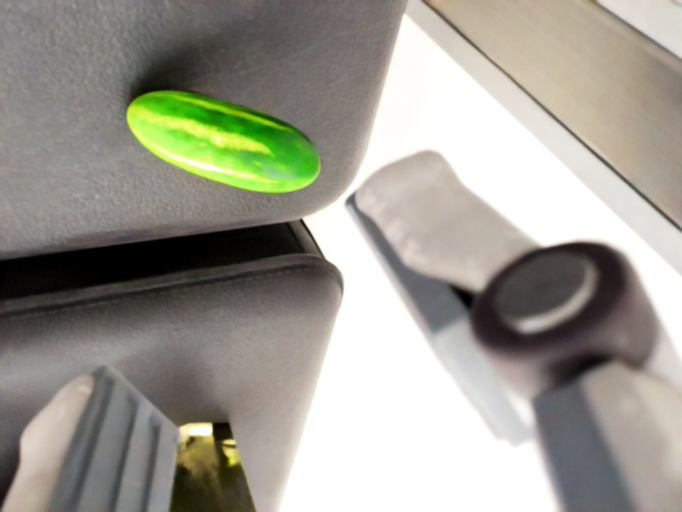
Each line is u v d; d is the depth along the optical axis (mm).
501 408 52
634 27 250
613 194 269
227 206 222
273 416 313
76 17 157
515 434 53
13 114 168
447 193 64
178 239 257
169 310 236
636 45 247
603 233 280
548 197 306
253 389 287
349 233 504
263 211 232
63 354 222
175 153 168
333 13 186
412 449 467
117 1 158
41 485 65
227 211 224
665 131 242
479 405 52
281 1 177
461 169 364
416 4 373
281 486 376
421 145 396
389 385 484
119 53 168
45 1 152
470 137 352
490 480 386
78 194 194
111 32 163
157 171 200
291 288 257
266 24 179
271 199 229
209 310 243
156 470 78
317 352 290
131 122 173
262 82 192
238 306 248
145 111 169
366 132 229
